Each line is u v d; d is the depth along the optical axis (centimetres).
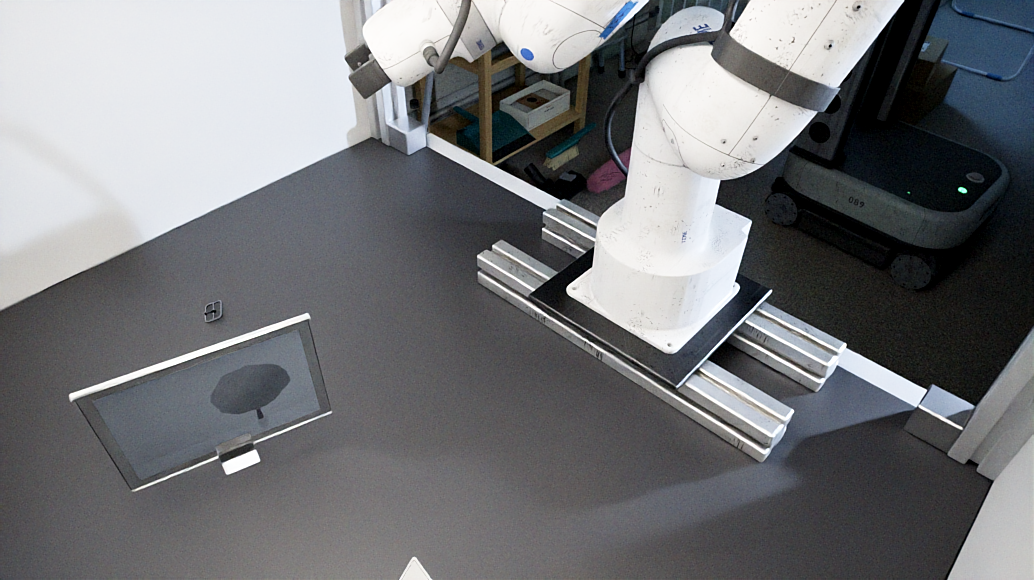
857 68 191.8
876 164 212.4
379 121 99.8
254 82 85.5
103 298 77.3
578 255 82.7
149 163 80.4
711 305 68.6
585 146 268.3
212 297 77.6
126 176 79.1
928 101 280.6
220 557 55.6
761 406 62.5
